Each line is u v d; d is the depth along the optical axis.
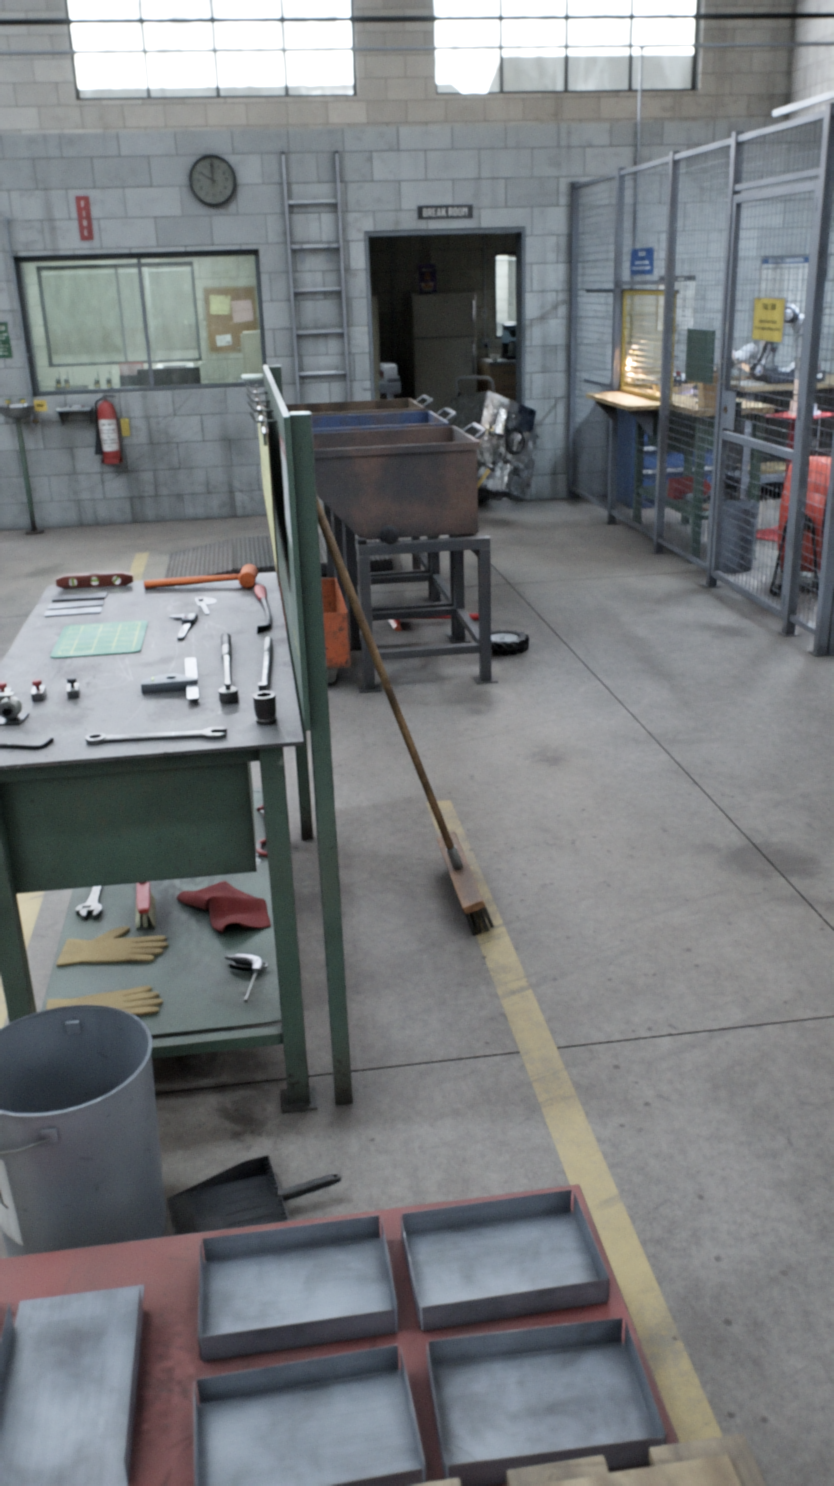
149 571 7.879
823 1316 2.115
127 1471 1.624
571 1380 1.754
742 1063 2.797
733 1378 2.003
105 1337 1.853
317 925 3.462
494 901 3.561
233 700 2.571
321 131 8.738
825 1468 1.848
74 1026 2.371
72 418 9.196
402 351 13.013
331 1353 1.813
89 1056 2.404
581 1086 2.736
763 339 6.013
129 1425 1.672
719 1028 2.929
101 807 2.436
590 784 4.355
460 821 4.094
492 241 12.745
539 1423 1.690
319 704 2.356
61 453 9.275
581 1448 1.600
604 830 3.991
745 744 4.672
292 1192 2.374
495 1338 1.781
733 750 4.618
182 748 2.329
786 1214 2.346
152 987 2.816
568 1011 3.017
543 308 9.399
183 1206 2.412
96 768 2.371
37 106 11.715
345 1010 2.614
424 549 5.234
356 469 5.130
